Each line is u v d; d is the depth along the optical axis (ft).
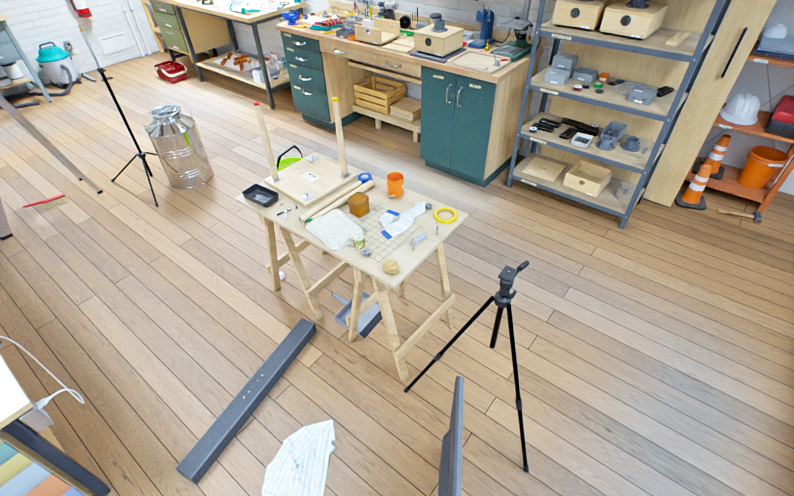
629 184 10.296
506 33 10.477
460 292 8.479
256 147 13.074
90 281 9.020
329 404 6.814
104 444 6.448
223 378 7.217
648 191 10.327
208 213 10.661
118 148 13.293
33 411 4.529
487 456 6.151
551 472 5.967
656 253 9.126
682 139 9.263
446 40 9.447
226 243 9.794
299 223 6.359
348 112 13.772
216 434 6.241
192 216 10.590
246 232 10.065
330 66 12.385
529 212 10.300
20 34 16.317
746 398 6.677
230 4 13.526
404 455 6.197
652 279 8.580
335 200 6.672
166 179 11.885
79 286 8.921
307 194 6.718
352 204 6.320
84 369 7.430
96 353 7.669
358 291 6.416
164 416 6.749
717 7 6.689
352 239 5.828
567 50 9.743
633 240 9.451
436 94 10.199
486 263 9.059
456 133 10.457
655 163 9.736
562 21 8.391
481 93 9.427
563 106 10.499
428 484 5.900
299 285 8.752
